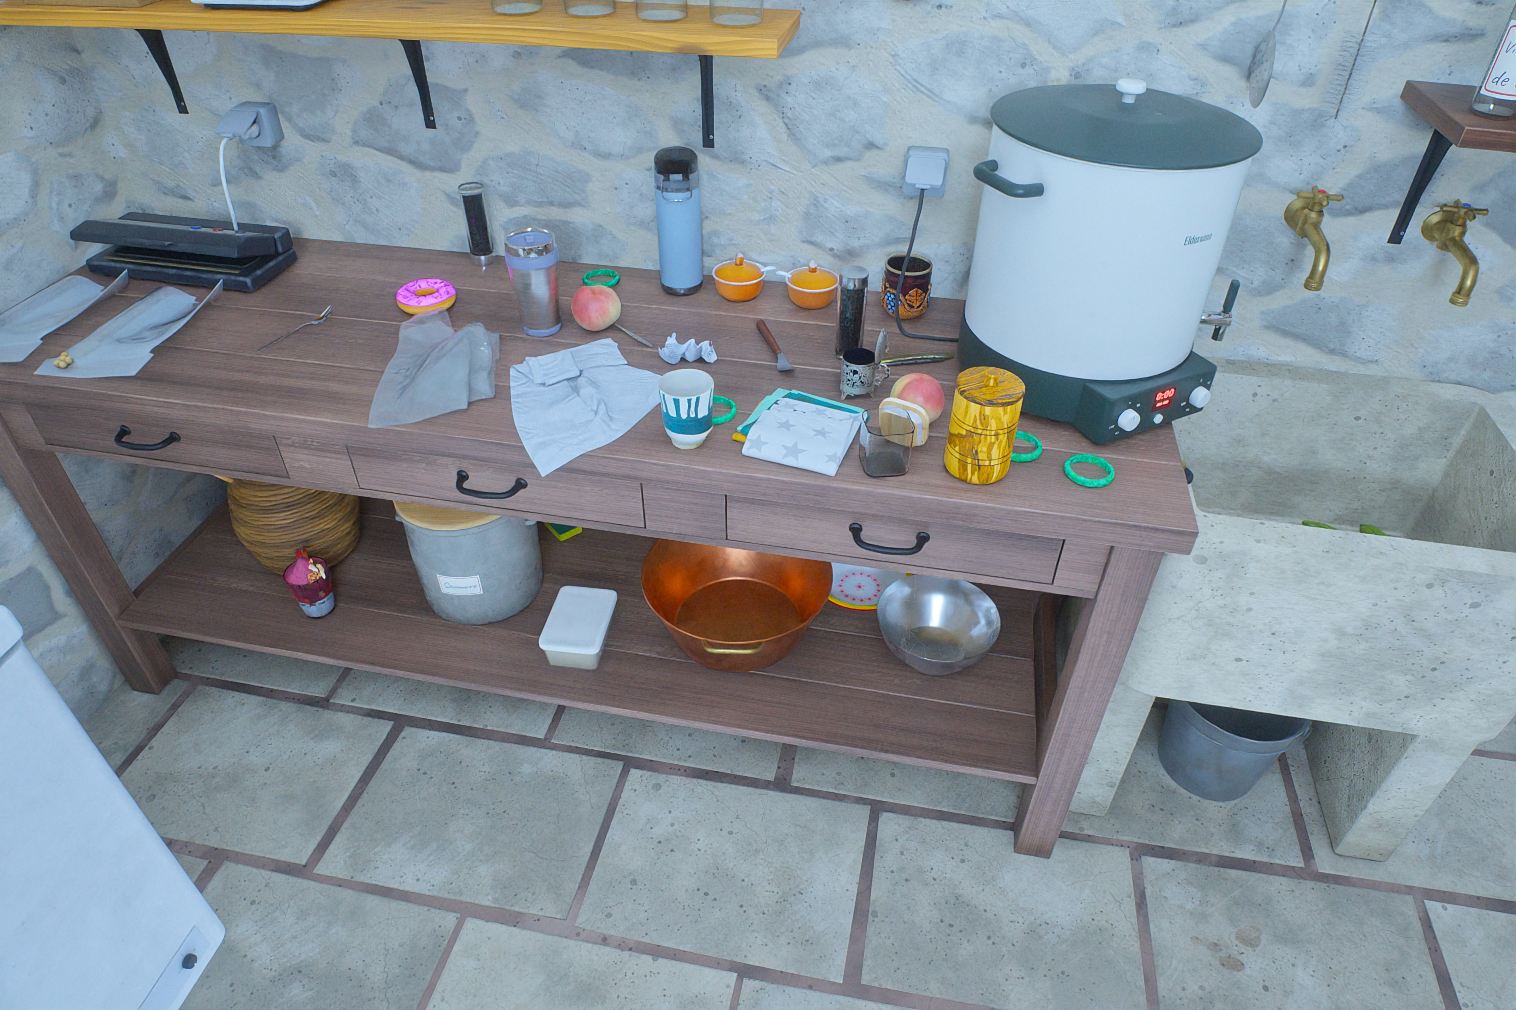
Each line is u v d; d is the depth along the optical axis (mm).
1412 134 1451
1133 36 1449
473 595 1892
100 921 1347
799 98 1607
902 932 1703
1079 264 1274
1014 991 1620
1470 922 1713
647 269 1859
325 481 1579
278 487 1918
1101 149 1193
